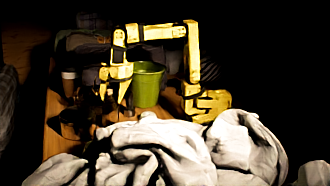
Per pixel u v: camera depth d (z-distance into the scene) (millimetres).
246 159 432
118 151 422
